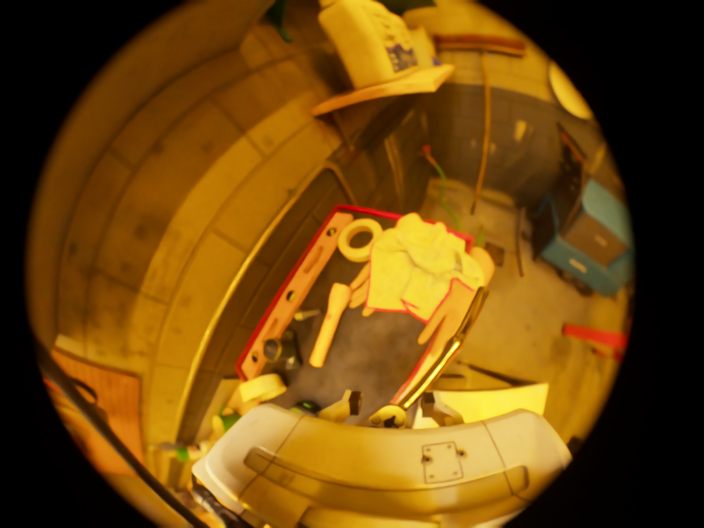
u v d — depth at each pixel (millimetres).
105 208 92
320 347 321
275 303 474
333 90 308
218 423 335
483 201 1089
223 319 370
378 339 304
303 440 61
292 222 432
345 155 465
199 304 307
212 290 325
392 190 802
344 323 353
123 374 137
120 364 142
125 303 161
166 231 207
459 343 105
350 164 500
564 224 276
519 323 628
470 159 904
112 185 89
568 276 374
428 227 318
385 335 301
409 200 1064
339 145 429
